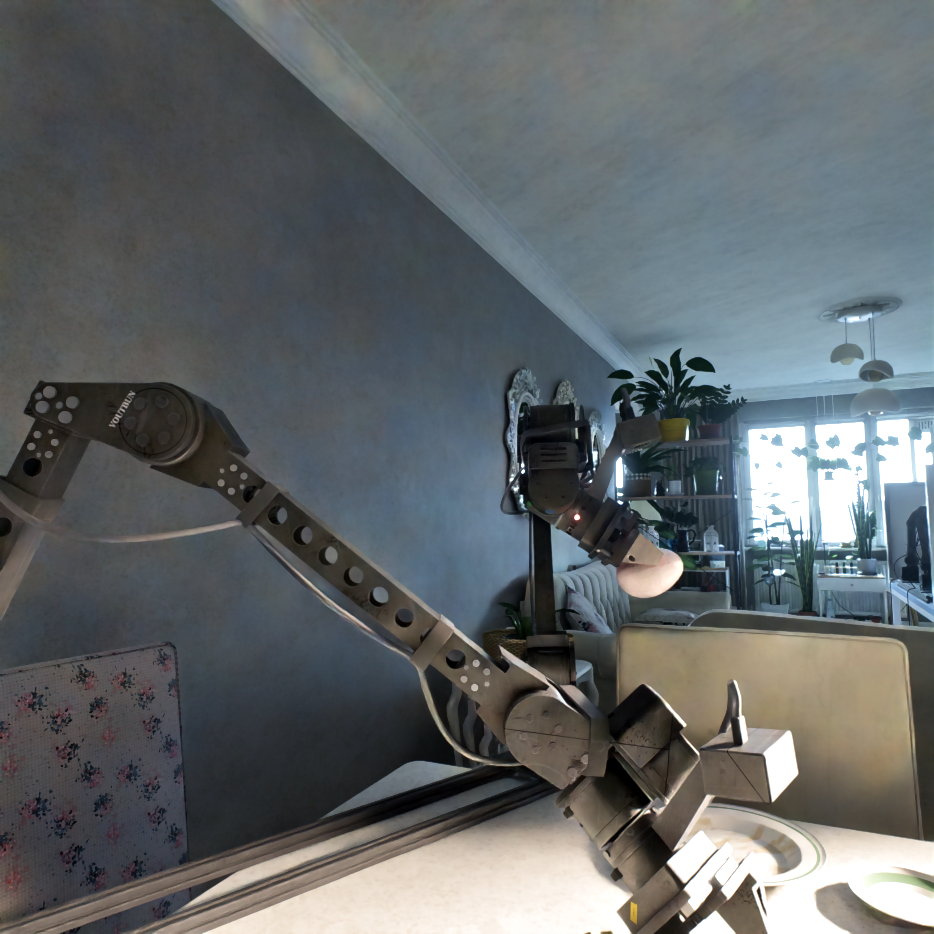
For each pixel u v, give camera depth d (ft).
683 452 26.398
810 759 3.646
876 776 3.505
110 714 3.407
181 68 5.455
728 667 3.920
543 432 2.622
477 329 10.681
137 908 3.360
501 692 1.777
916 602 11.339
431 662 1.780
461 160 9.180
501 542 11.178
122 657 3.543
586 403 16.602
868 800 3.501
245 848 2.623
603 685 10.202
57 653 4.307
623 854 1.674
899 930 2.157
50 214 4.400
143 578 4.910
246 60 6.151
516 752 1.714
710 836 2.785
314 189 6.989
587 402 16.695
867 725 3.565
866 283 14.122
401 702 8.078
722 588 25.370
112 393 1.745
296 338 6.613
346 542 1.861
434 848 2.744
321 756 6.664
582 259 12.659
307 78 6.877
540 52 7.101
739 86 7.694
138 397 1.745
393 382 8.255
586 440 2.720
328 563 1.894
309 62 6.839
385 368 8.100
